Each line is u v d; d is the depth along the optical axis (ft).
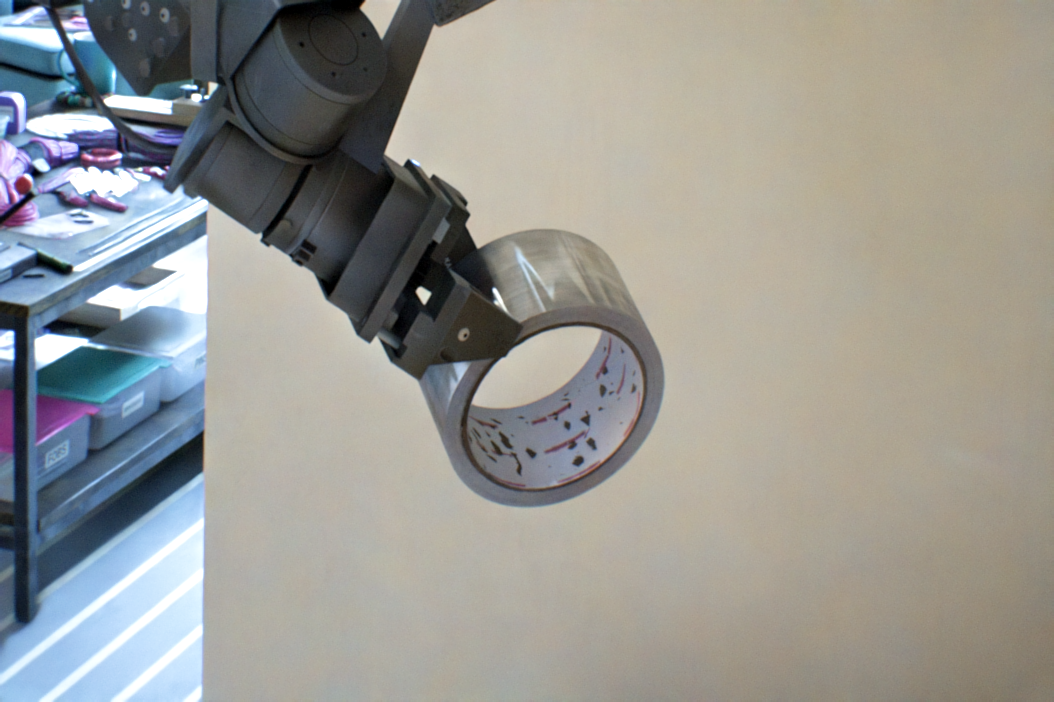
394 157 6.129
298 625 6.472
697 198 5.870
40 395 13.480
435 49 6.038
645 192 5.914
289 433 6.377
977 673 5.840
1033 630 5.772
